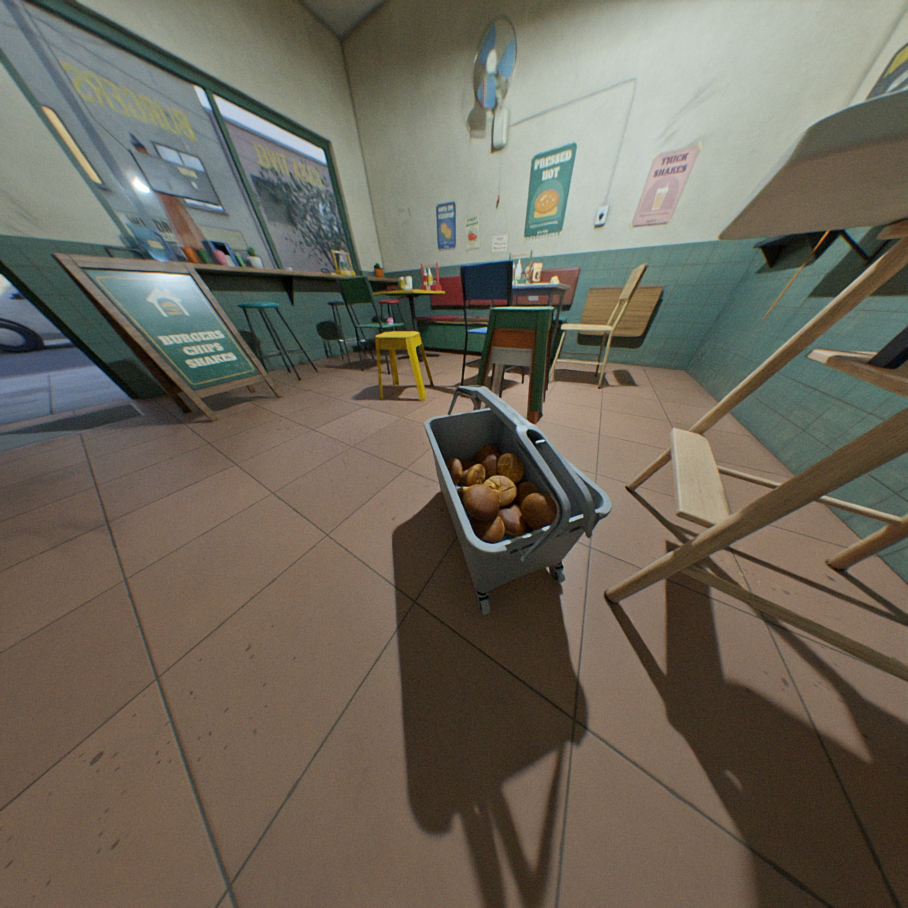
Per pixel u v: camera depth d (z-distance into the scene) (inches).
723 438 44.96
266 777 13.26
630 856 11.14
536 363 38.40
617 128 65.07
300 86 79.01
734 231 14.36
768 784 12.72
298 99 79.61
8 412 63.79
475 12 65.93
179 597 21.75
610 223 76.37
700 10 50.41
